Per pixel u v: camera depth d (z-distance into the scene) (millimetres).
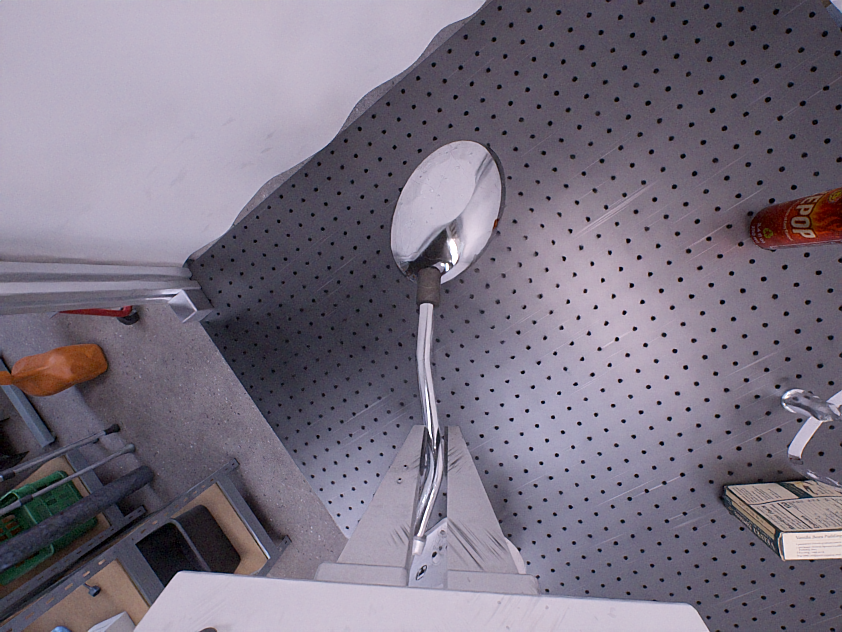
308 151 473
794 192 391
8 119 248
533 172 438
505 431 488
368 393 518
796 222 340
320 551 1492
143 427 1577
